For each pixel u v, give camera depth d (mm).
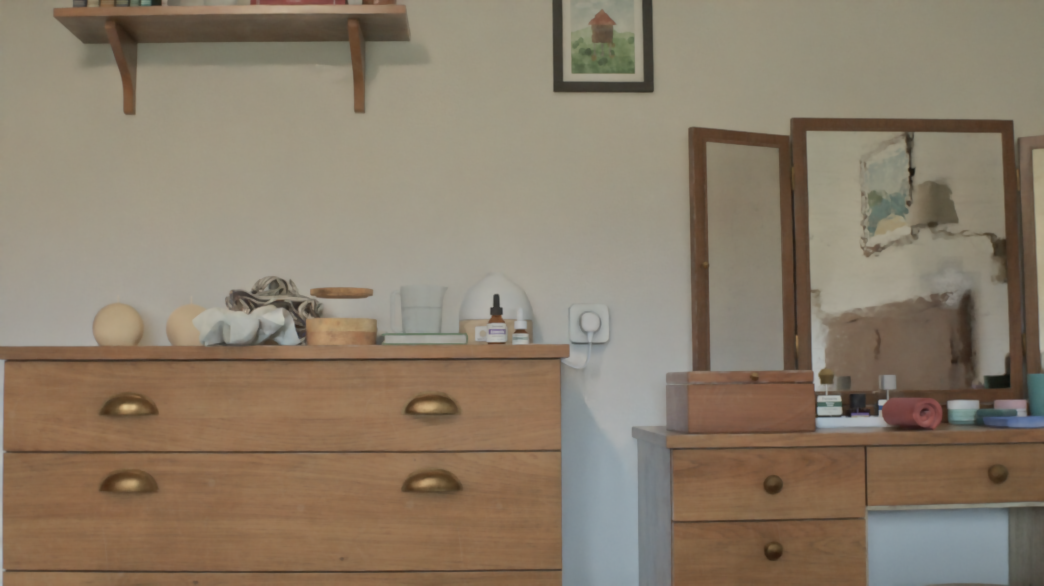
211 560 2141
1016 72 2788
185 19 2555
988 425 2357
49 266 2686
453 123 2738
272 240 2706
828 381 2490
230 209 2708
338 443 2162
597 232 2730
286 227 2709
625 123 2750
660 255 2731
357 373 2172
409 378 2174
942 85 2780
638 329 2718
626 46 2753
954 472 2231
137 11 2521
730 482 2217
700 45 2768
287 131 2725
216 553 2142
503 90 2746
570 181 2737
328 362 2172
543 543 2161
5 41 2719
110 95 2718
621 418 2702
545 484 2169
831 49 2777
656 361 2714
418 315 2517
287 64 2735
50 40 2723
